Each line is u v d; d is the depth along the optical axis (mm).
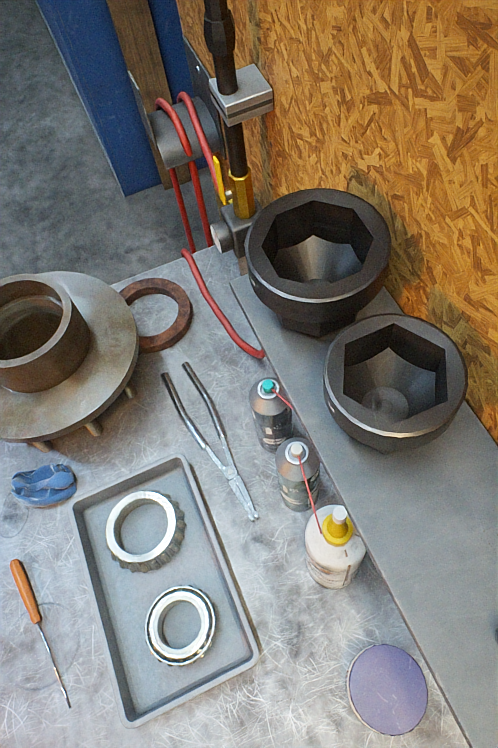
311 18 547
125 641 870
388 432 442
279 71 676
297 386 573
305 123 662
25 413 911
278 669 839
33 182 2680
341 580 809
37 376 889
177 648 859
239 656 847
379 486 518
